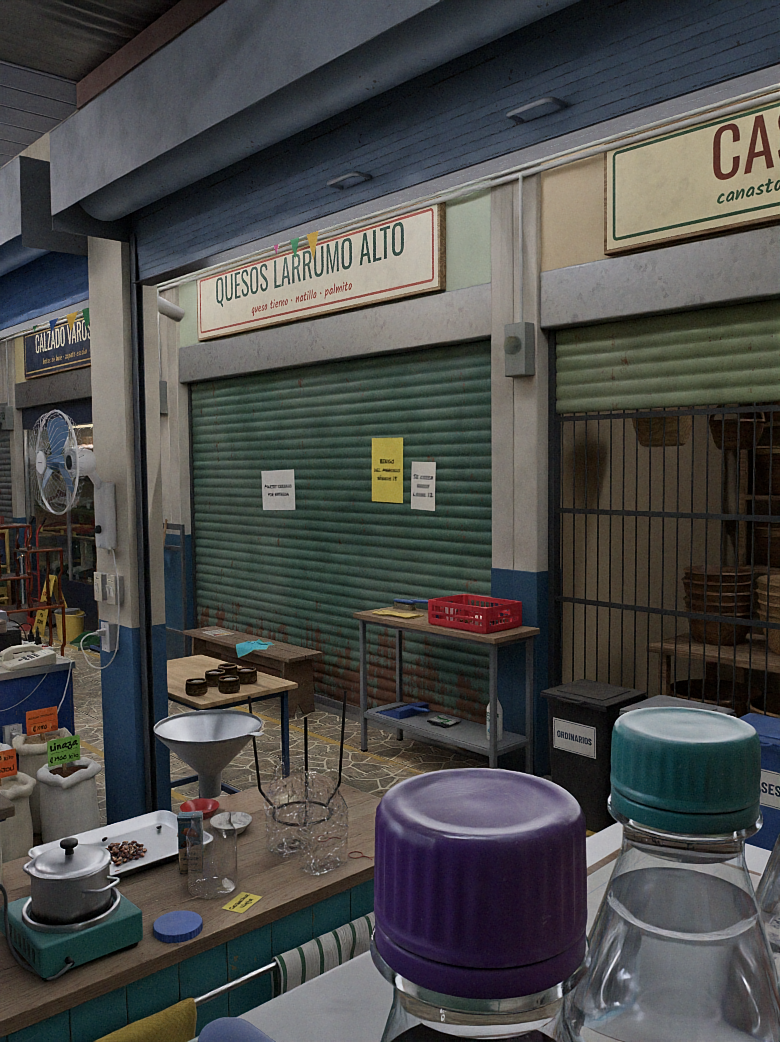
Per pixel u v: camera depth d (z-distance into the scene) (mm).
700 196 3876
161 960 1571
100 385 3532
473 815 123
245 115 2381
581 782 4092
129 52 3145
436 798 130
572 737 4101
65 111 3757
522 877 113
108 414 3491
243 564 7003
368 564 5882
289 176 2610
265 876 1874
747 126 3699
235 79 2241
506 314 4746
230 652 6627
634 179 4114
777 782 3383
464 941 114
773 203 3639
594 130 1827
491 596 4930
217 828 2079
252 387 6774
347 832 2098
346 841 2047
